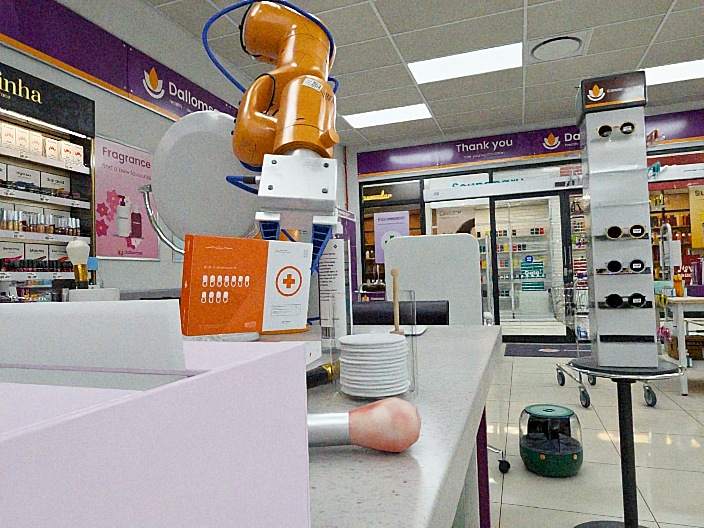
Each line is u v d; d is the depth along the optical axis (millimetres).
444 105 6258
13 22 2739
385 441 250
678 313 3815
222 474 113
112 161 3387
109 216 3342
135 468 88
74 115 2859
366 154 7967
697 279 4061
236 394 120
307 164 538
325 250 624
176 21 4067
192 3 3815
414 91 5757
